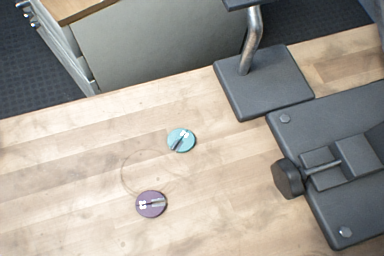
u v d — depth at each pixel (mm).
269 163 476
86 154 470
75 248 422
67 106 498
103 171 462
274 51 525
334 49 558
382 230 424
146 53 999
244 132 493
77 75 1152
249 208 450
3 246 419
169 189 456
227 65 511
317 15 1737
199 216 443
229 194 456
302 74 512
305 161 444
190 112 502
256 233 438
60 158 466
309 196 440
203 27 1069
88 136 481
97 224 434
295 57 549
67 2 717
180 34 1022
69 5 714
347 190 443
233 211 448
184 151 470
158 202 448
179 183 459
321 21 1723
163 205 438
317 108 489
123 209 443
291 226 443
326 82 532
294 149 462
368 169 416
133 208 444
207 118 499
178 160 472
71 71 1298
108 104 502
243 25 1227
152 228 435
